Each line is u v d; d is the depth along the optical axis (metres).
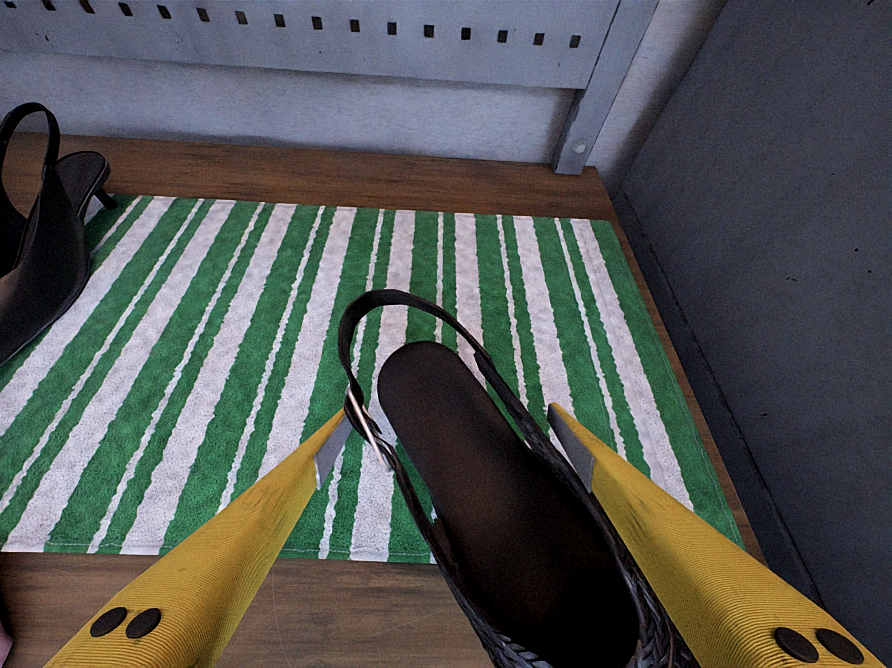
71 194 0.314
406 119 0.462
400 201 0.399
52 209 0.277
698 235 0.340
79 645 0.050
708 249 0.327
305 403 0.252
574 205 0.411
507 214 0.395
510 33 0.322
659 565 0.070
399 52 0.337
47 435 0.231
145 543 0.200
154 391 0.251
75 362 0.261
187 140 0.494
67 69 0.421
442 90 0.431
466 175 0.435
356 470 0.228
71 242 0.289
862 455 0.207
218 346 0.274
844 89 0.224
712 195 0.326
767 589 0.056
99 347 0.269
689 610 0.061
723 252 0.311
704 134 0.338
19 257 0.299
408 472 0.229
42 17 0.320
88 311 0.288
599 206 0.413
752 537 0.222
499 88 0.427
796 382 0.245
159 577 0.061
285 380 0.261
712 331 0.319
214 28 0.324
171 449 0.229
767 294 0.269
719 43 0.325
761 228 0.276
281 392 0.255
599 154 0.498
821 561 0.225
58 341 0.271
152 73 0.422
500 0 0.302
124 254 0.325
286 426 0.242
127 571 0.196
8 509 0.206
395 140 0.487
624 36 0.322
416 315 0.302
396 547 0.205
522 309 0.313
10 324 0.249
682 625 0.063
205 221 0.356
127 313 0.288
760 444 0.269
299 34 0.327
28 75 0.428
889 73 0.202
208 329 0.283
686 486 0.234
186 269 0.318
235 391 0.254
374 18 0.315
